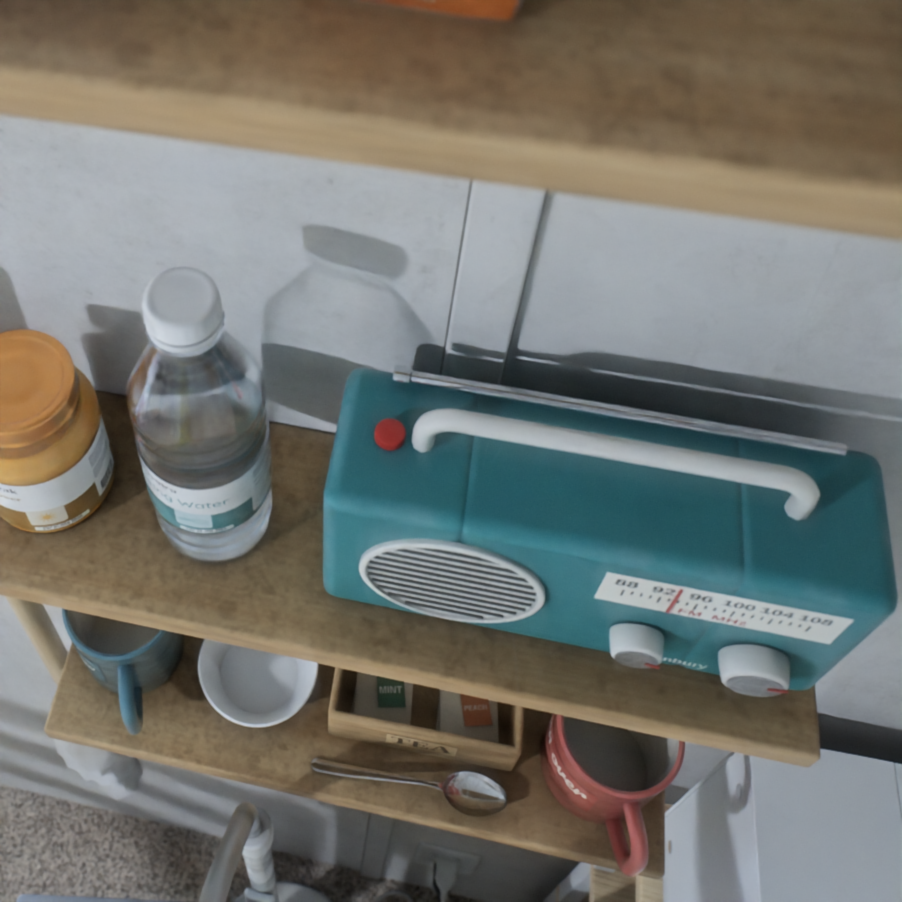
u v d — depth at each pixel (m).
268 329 0.581
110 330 0.617
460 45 0.283
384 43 0.284
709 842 0.847
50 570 0.603
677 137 0.261
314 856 1.660
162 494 0.545
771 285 0.470
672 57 0.277
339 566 0.546
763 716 0.545
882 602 0.461
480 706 0.826
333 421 0.641
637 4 0.290
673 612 0.503
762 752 0.541
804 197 0.256
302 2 0.295
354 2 0.294
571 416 0.517
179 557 0.605
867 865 0.738
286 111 0.272
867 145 0.257
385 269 0.520
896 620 0.678
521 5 0.291
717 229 0.452
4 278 0.599
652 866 0.776
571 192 0.271
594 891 1.146
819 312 0.477
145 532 0.615
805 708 0.547
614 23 0.286
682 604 0.494
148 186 0.511
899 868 0.736
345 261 0.522
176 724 0.845
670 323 0.505
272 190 0.494
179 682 0.864
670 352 0.521
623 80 0.273
